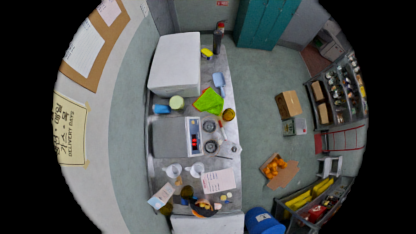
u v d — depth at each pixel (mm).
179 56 597
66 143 120
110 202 236
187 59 592
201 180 631
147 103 667
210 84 766
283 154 1478
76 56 129
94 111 267
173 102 606
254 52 1874
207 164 654
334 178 1033
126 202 331
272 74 1774
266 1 843
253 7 998
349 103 726
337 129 1201
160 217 580
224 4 1267
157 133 594
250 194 1348
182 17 1490
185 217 572
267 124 1576
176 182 558
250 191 1359
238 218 558
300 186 1343
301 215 709
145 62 660
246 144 1510
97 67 253
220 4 1269
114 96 386
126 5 278
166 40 632
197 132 654
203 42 1896
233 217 561
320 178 1347
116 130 394
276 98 1623
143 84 657
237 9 1359
